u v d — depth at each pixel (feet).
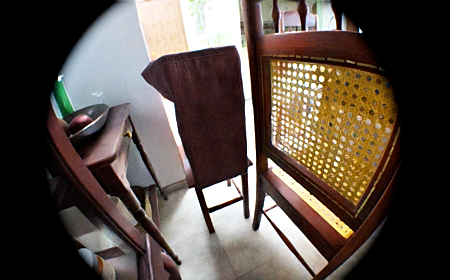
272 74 1.295
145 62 2.447
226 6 5.608
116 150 1.258
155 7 8.638
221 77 1.438
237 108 1.626
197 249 2.690
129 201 1.470
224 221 3.101
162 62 1.235
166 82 1.298
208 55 1.329
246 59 7.986
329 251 1.273
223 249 2.646
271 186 1.883
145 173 3.410
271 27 16.360
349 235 1.224
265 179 1.968
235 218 3.127
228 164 1.907
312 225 1.381
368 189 0.794
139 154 3.152
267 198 3.428
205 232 2.950
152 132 3.055
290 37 0.896
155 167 3.444
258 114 1.577
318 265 2.188
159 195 3.817
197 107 1.463
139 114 2.798
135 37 2.213
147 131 3.005
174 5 8.985
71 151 0.646
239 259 2.475
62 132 0.608
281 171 2.014
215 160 1.813
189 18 9.603
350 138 0.878
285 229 2.797
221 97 1.513
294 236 2.661
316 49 0.782
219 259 2.511
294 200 1.638
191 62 1.300
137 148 2.841
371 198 0.788
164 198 3.663
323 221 1.390
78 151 1.295
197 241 2.816
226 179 2.021
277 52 1.048
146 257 1.050
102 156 1.163
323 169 1.175
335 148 1.009
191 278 2.294
